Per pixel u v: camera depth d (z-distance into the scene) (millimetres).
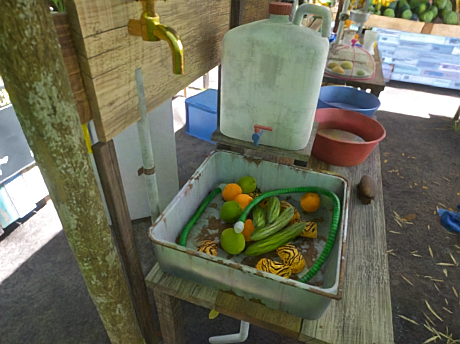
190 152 2535
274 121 827
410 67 4142
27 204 1773
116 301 682
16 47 349
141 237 1760
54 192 480
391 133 3011
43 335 1283
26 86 375
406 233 1884
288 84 758
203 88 3672
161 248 669
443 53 3950
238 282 650
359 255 810
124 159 1596
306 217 903
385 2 3924
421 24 3878
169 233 754
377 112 3428
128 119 575
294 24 743
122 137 1522
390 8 4026
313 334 632
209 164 927
